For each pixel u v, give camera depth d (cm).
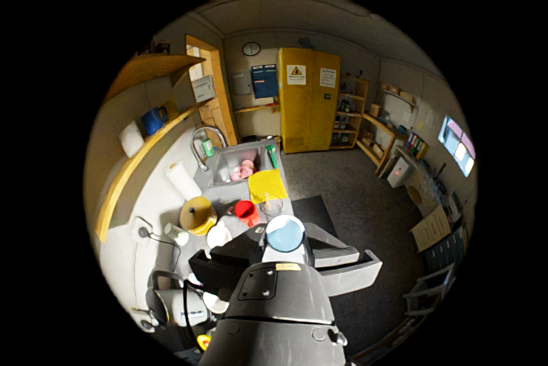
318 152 232.4
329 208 151.9
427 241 66.6
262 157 77.4
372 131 225.7
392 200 149.2
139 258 17.2
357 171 194.8
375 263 5.9
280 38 91.7
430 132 72.3
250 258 7.8
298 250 41.2
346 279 6.0
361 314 59.5
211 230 41.7
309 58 99.8
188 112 35.8
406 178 141.6
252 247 10.0
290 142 206.0
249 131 222.8
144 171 28.8
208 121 187.4
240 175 79.9
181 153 57.0
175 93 41.3
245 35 78.4
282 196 56.7
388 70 94.2
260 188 60.3
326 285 6.2
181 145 56.5
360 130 220.6
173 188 48.9
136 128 14.6
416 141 97.7
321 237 11.4
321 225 137.3
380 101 164.4
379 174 188.7
